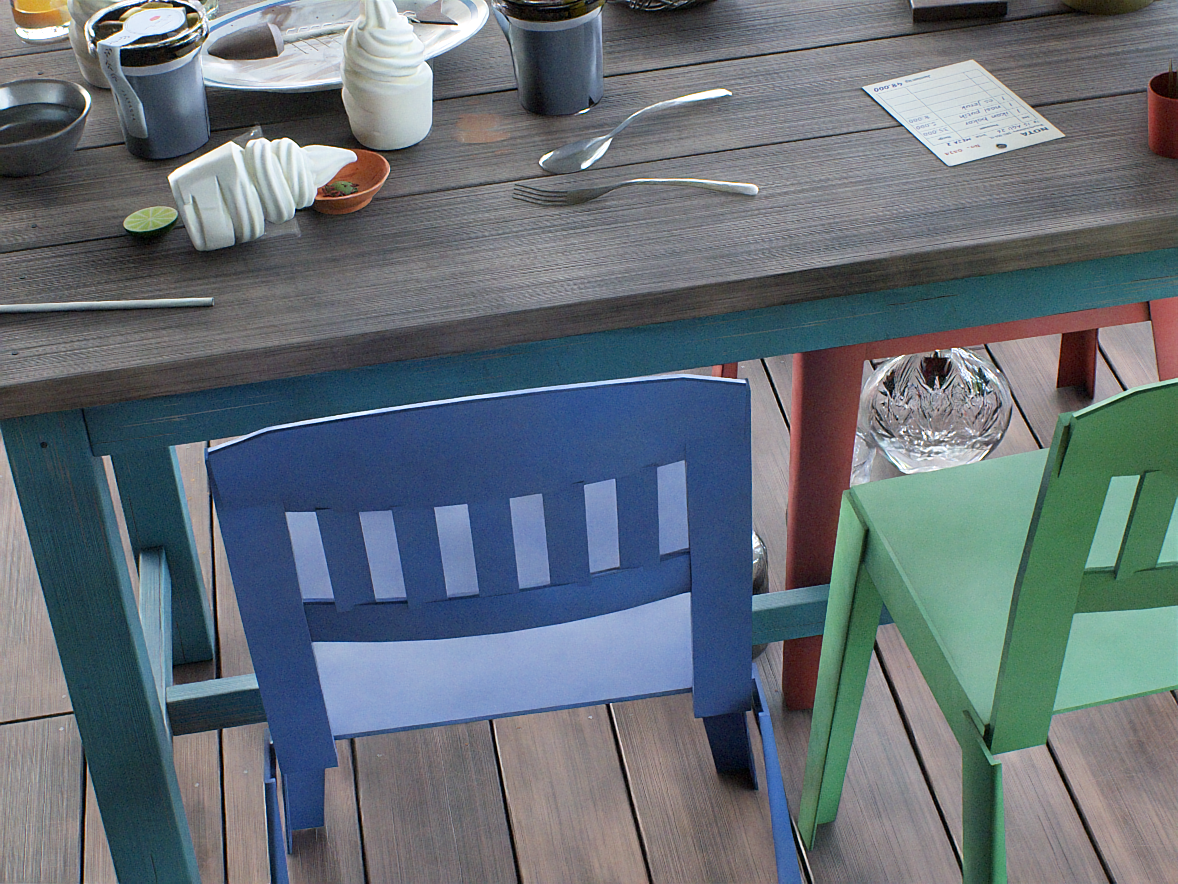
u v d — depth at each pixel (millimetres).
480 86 2025
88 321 1764
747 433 1617
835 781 2299
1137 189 1800
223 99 2043
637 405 1567
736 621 1786
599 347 1823
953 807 2339
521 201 1859
